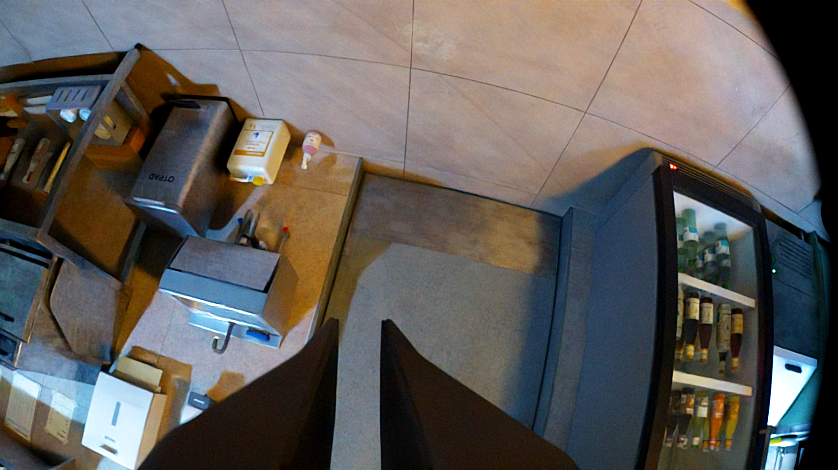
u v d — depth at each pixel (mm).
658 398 968
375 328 1850
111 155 1858
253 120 1851
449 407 72
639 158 1337
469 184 1930
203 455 57
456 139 1650
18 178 2188
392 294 1885
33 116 1724
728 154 1065
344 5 1150
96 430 1573
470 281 1871
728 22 632
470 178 1881
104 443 1556
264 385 81
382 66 1377
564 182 1669
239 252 1569
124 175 2079
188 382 1743
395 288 1892
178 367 1765
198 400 1616
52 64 1653
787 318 999
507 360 1758
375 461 1690
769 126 831
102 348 1710
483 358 1771
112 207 2029
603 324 1483
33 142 2099
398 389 85
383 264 1927
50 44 1500
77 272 1468
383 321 122
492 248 1904
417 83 1412
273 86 1621
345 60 1392
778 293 1033
